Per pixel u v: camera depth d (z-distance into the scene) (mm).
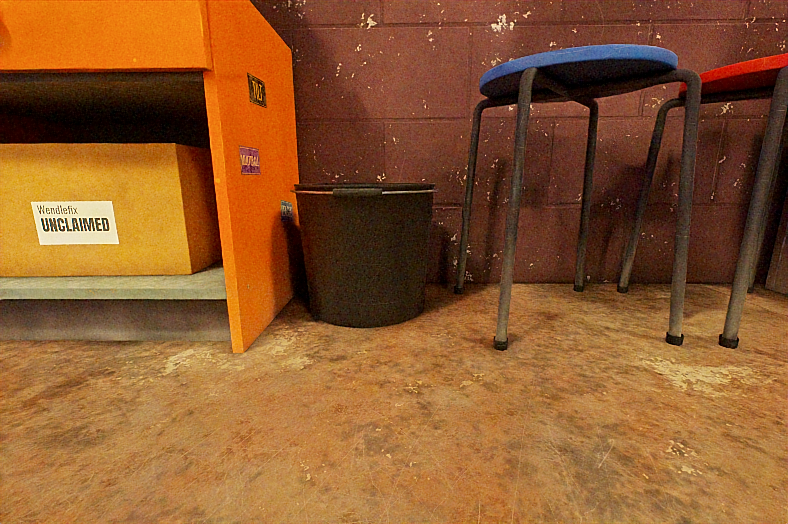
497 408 448
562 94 649
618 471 352
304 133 900
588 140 813
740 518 303
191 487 336
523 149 547
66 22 473
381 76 869
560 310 776
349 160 912
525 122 540
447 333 664
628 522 300
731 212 923
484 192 924
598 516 305
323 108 887
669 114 876
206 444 390
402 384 501
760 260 949
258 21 655
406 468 356
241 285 584
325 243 659
